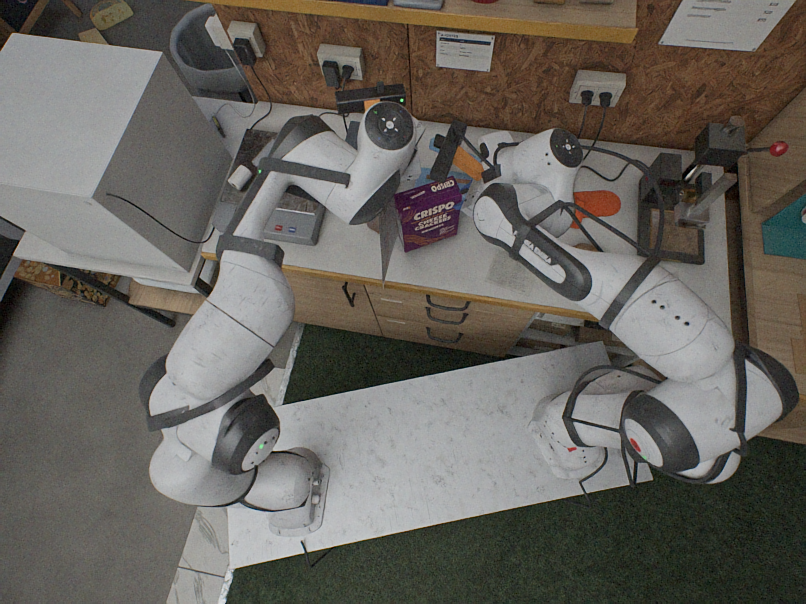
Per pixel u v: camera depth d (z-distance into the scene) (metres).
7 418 2.010
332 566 1.740
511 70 1.189
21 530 1.849
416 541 1.761
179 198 1.226
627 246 1.234
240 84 1.725
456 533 1.766
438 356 2.008
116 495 1.877
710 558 1.702
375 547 1.763
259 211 0.603
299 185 0.655
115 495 1.877
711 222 1.247
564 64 1.144
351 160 0.628
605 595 1.675
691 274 1.197
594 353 1.292
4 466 1.939
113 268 1.340
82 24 2.851
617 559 1.713
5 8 2.509
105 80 1.059
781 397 0.556
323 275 1.257
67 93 1.050
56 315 2.172
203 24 1.864
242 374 0.574
